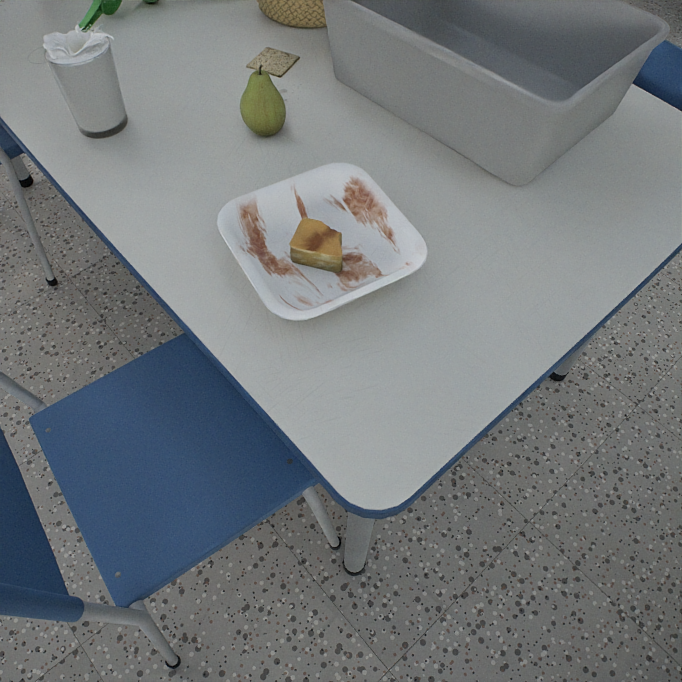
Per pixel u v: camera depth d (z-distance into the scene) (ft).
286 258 2.182
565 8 2.638
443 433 1.821
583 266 2.204
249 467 2.656
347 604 3.486
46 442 2.707
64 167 2.487
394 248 2.157
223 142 2.583
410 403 1.877
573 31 2.674
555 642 3.376
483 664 3.314
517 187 2.439
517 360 1.971
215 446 2.718
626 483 3.911
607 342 4.535
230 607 3.472
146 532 2.493
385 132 2.631
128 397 2.849
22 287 4.785
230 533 2.487
